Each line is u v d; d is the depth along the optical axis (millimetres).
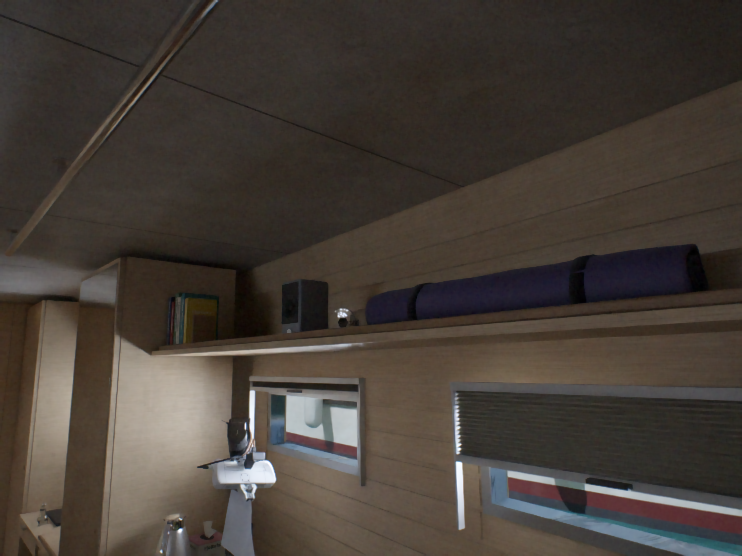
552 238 1024
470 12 623
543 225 1044
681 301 572
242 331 2267
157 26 640
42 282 2531
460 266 1228
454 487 1169
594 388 865
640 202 888
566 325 666
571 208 1000
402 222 1426
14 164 1064
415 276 1358
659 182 869
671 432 787
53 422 2905
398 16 628
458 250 1233
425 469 1252
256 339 1288
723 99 802
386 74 754
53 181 1165
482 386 1036
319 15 624
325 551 1572
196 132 932
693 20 645
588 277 694
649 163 882
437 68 741
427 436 1263
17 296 3006
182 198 1297
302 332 1137
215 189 1235
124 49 685
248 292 2253
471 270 1193
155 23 634
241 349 1332
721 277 776
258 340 1280
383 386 1417
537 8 618
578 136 974
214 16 623
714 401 742
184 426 1891
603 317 631
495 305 803
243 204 1354
